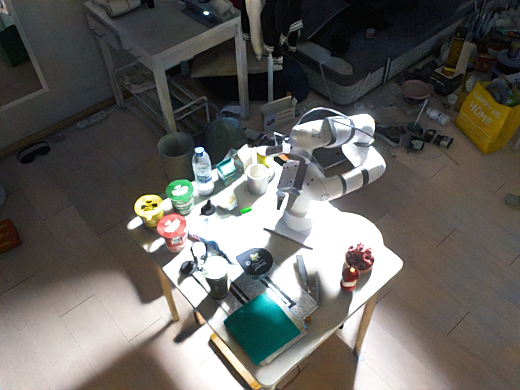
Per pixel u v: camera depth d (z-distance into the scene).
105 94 3.280
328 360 2.097
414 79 3.390
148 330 2.217
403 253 2.456
